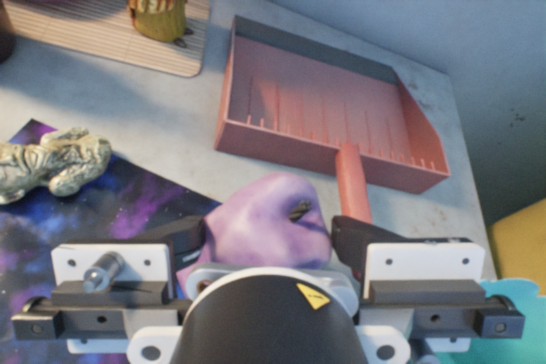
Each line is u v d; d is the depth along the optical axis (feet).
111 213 0.860
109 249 0.401
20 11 1.047
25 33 1.016
